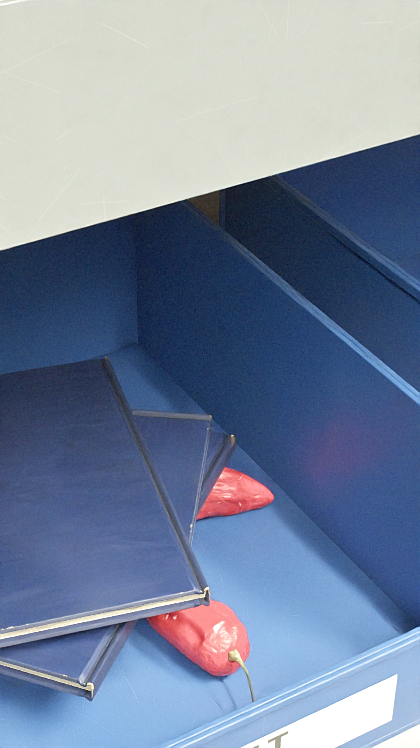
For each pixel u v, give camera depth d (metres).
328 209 0.966
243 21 0.390
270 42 0.399
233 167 0.414
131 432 0.764
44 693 0.699
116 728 0.682
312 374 0.756
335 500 0.774
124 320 0.922
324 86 0.417
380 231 1.002
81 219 0.396
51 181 0.384
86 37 0.368
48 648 0.667
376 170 0.970
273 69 0.404
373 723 0.669
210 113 0.400
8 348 0.885
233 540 0.788
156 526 0.702
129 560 0.683
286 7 0.395
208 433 0.793
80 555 0.685
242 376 0.825
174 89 0.390
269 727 0.627
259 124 0.411
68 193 0.389
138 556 0.685
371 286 0.801
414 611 0.737
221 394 0.855
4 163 0.374
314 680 0.627
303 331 0.751
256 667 0.714
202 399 0.879
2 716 0.687
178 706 0.694
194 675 0.710
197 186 0.411
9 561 0.681
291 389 0.780
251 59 0.398
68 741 0.676
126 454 0.746
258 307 0.785
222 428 0.867
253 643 0.727
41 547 0.689
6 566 0.679
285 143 0.420
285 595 0.755
